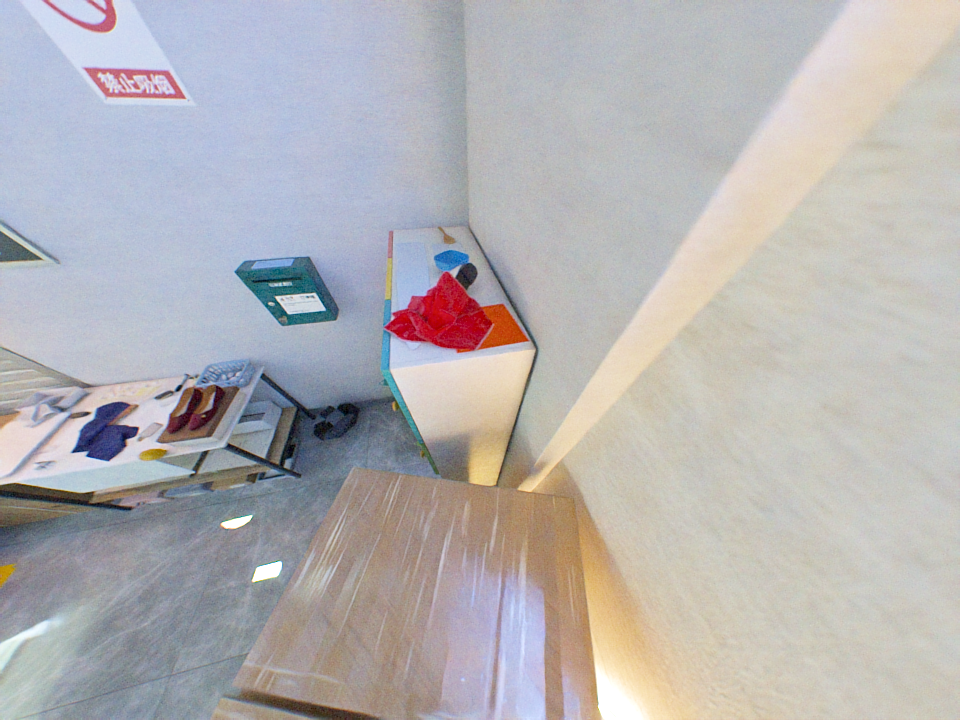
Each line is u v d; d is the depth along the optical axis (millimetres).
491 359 571
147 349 1323
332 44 699
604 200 306
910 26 136
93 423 1240
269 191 919
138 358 1354
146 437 1221
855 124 171
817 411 222
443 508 652
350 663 453
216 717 403
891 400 184
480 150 776
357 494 671
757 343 255
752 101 163
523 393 775
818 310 211
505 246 701
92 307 1106
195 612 1299
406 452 1906
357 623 491
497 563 568
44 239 896
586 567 756
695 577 378
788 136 168
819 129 169
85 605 1309
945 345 161
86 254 954
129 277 1044
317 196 960
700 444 334
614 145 277
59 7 581
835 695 243
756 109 162
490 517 639
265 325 1355
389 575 547
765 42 153
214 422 1192
